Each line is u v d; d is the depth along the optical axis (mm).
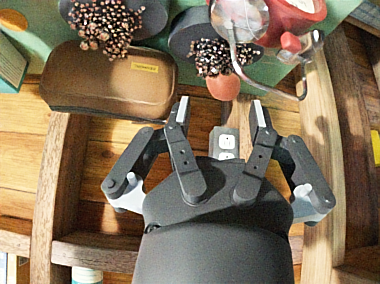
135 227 512
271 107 650
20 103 539
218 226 74
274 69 361
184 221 103
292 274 72
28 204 483
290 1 130
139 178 131
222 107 599
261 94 459
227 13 117
